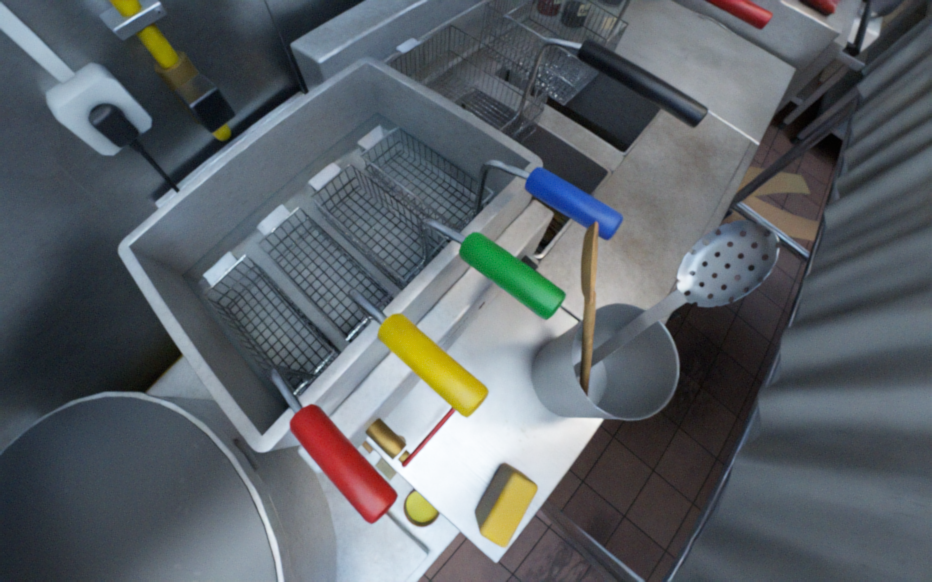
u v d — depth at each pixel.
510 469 0.351
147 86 0.381
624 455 1.159
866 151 0.590
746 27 0.738
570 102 0.827
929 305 0.298
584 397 0.287
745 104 0.648
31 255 0.381
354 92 0.395
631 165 0.572
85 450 0.386
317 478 0.593
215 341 0.301
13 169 0.317
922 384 0.262
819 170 1.676
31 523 0.336
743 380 1.251
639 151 0.585
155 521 0.353
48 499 0.351
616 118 0.767
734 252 0.255
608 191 0.550
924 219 0.366
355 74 0.377
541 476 0.397
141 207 0.474
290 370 0.255
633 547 1.044
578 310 0.475
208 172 0.317
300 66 0.486
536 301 0.215
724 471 0.464
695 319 1.347
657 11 0.772
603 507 1.096
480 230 0.292
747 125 0.623
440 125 0.376
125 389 0.660
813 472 0.310
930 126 0.442
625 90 0.698
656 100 0.307
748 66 0.701
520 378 0.442
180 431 0.416
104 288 0.497
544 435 0.415
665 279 0.493
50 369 0.490
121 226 0.464
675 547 1.039
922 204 0.385
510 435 0.416
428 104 0.361
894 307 0.334
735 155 0.590
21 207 0.344
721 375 1.260
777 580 0.271
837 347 0.389
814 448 0.337
